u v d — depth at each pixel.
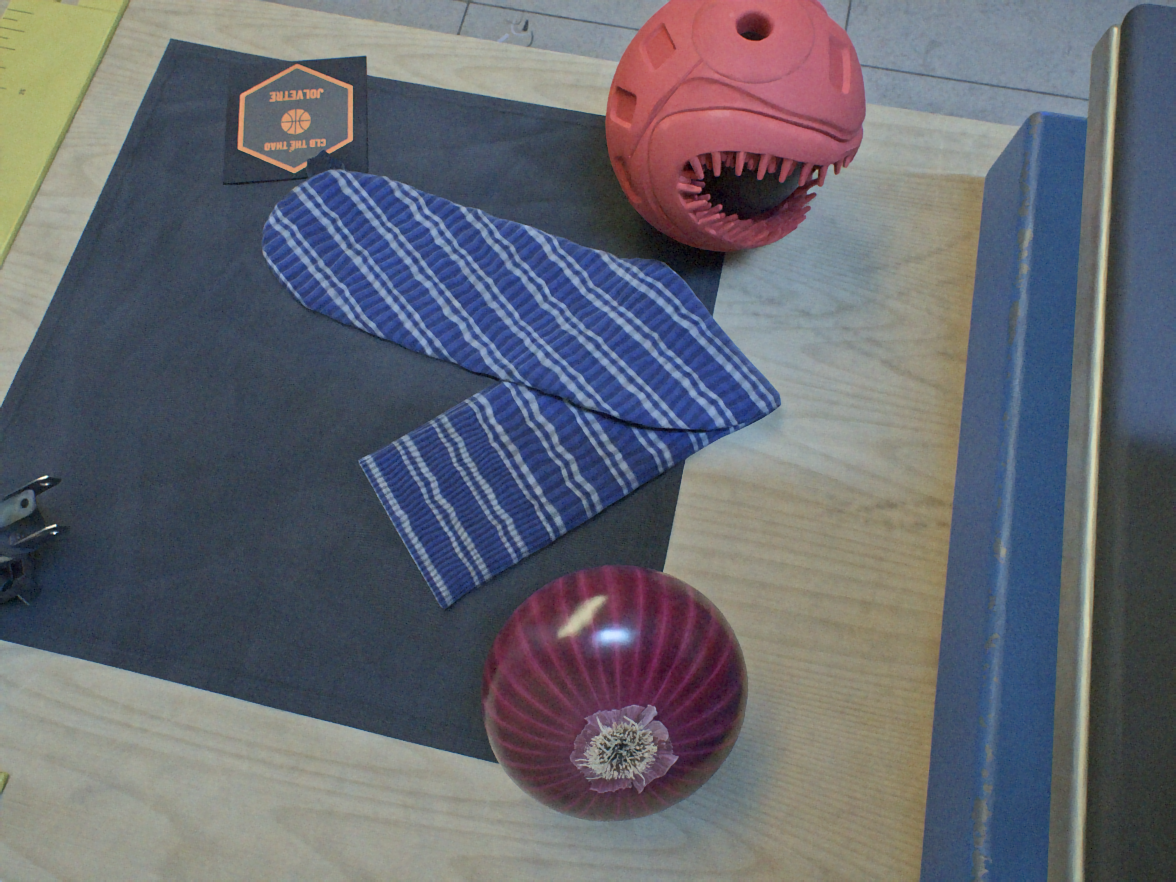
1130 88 0.230
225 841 0.274
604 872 0.268
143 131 0.360
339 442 0.314
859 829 0.270
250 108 0.360
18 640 0.295
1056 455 0.255
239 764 0.281
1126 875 0.171
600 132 0.353
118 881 0.272
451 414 0.312
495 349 0.319
